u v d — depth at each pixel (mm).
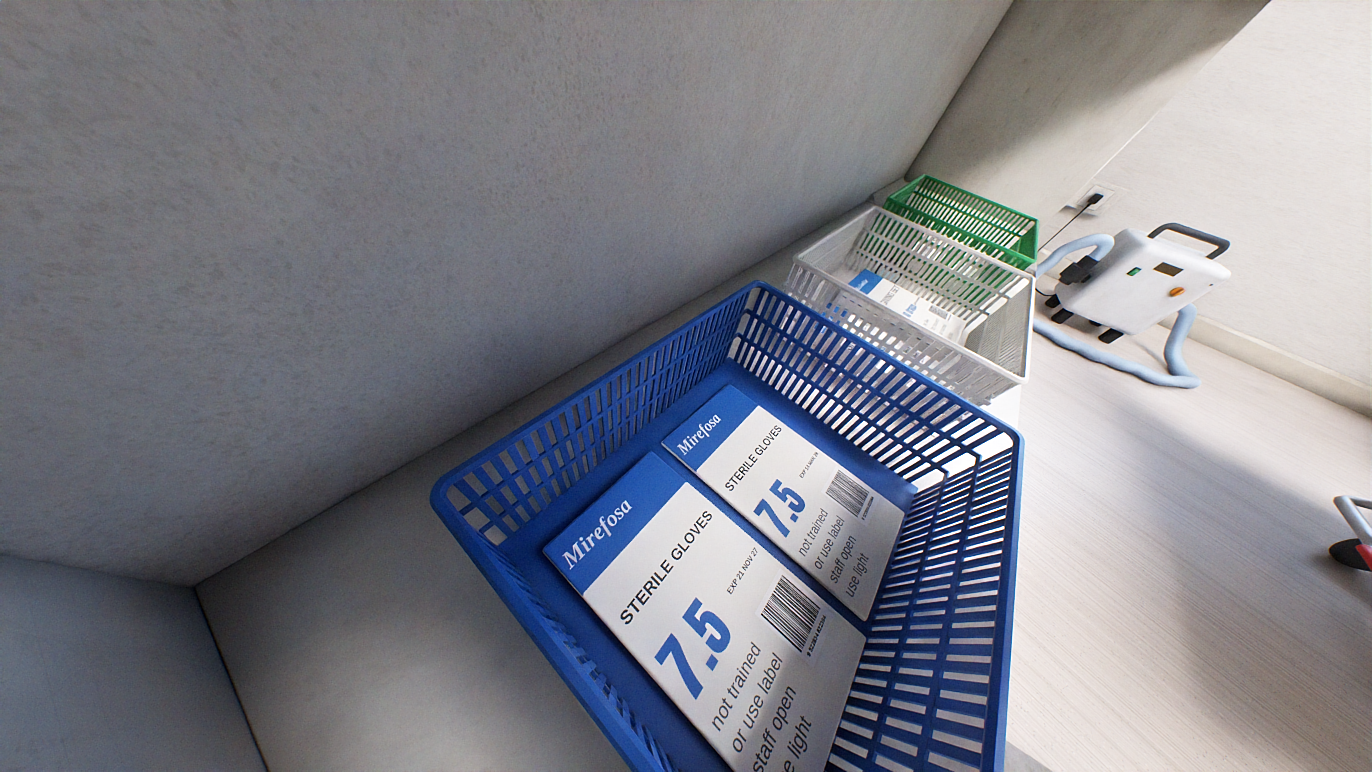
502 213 231
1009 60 1008
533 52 191
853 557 306
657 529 283
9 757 116
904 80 673
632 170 293
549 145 228
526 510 265
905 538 326
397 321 221
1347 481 1126
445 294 235
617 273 360
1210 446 1108
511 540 270
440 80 169
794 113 437
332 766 186
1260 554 847
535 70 197
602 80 229
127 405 155
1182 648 654
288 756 186
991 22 917
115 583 183
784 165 502
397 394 252
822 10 358
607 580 253
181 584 217
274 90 135
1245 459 1098
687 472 337
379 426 256
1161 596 718
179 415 170
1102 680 590
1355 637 743
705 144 344
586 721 215
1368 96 1162
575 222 281
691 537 284
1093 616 662
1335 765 573
